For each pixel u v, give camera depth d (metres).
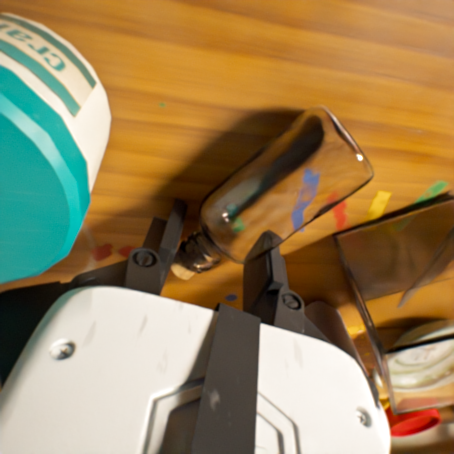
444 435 0.439
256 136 0.150
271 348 0.096
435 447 0.424
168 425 0.071
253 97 0.139
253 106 0.141
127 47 0.122
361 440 0.086
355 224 0.192
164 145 0.147
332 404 0.090
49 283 0.111
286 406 0.084
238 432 0.071
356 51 0.132
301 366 0.096
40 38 0.100
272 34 0.125
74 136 0.088
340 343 0.208
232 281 0.211
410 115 0.152
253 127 0.147
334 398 0.092
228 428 0.071
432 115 0.154
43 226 0.087
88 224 0.170
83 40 0.119
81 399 0.069
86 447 0.063
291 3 0.119
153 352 0.082
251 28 0.123
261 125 0.147
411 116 0.153
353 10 0.123
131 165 0.152
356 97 0.144
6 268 0.094
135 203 0.165
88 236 0.175
